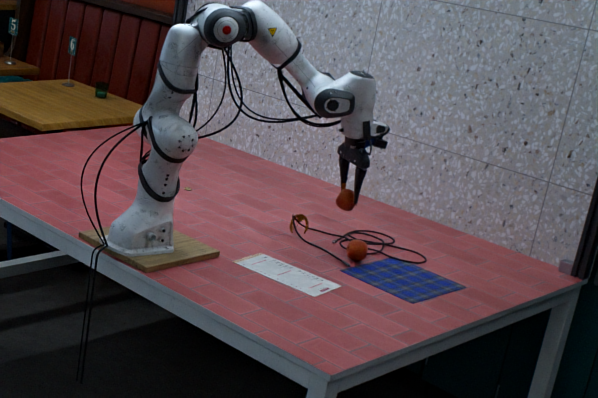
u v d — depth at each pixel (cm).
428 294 280.4
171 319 424.4
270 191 359.6
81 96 472.1
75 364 376.6
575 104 306.0
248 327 246.2
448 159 340.4
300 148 387.8
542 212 317.5
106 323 413.6
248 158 400.1
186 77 272.3
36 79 616.5
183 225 313.6
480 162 331.7
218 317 251.6
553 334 313.2
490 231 331.7
